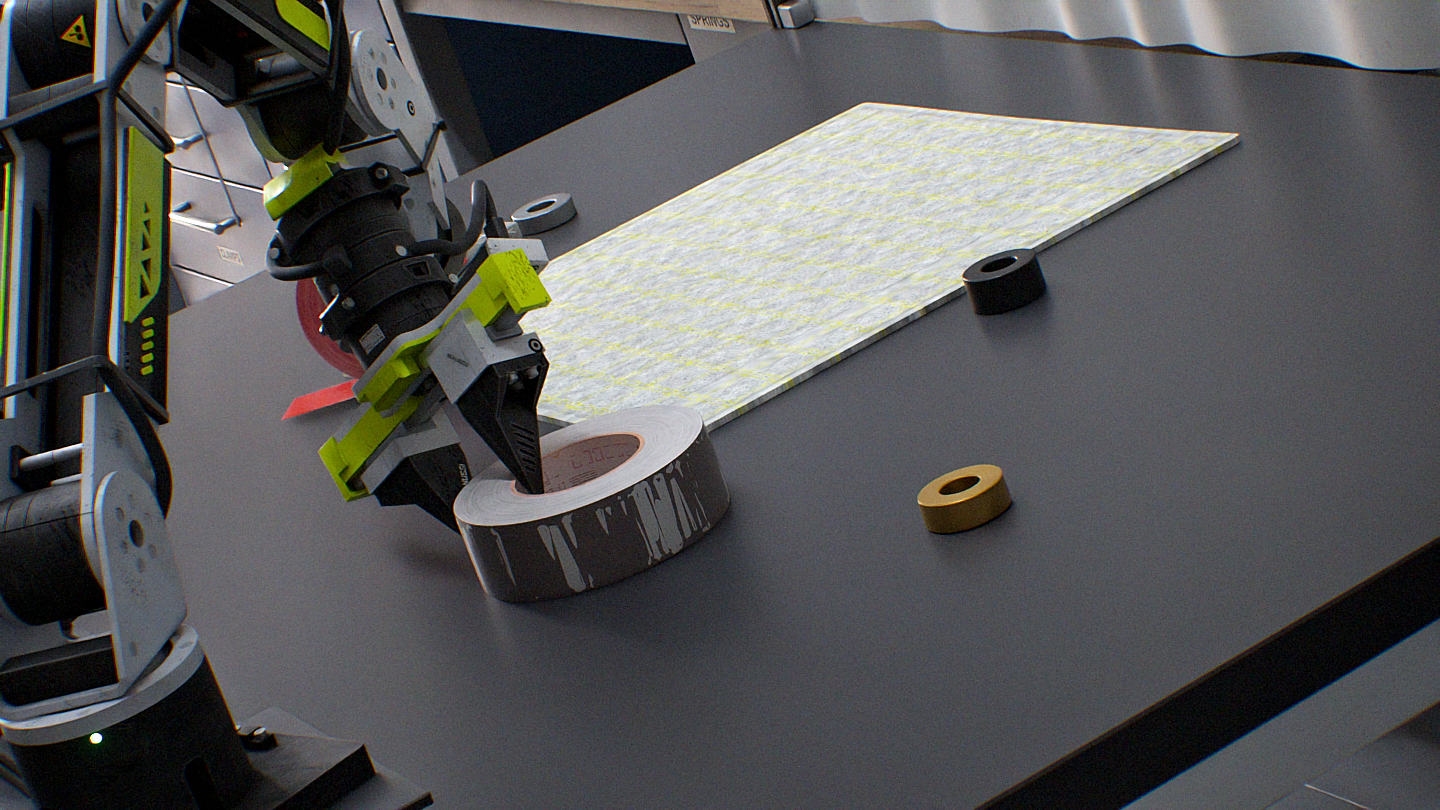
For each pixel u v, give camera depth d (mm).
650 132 2692
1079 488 1774
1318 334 1854
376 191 1974
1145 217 2121
